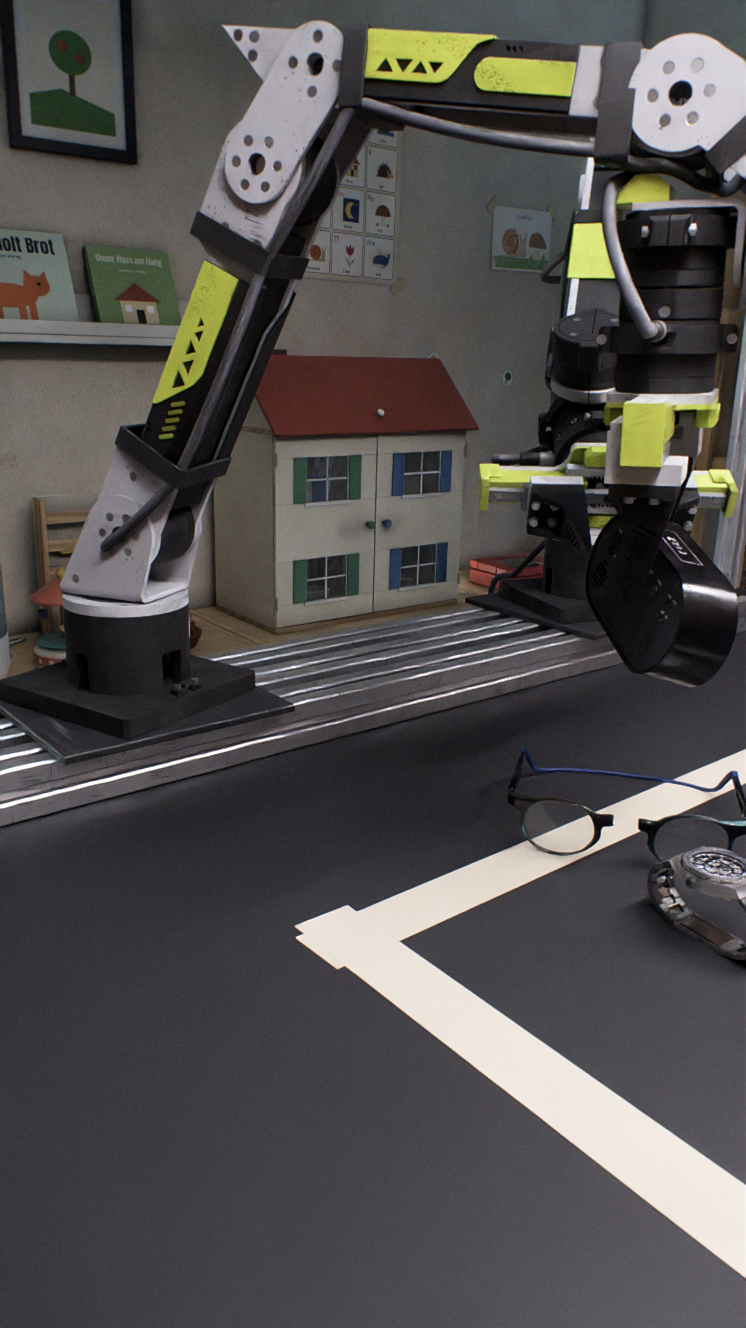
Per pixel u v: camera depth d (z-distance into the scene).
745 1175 0.402
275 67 0.590
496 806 0.724
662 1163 0.406
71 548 1.934
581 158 2.628
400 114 0.562
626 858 0.654
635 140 0.536
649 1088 0.448
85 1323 0.334
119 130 1.896
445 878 0.622
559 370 0.779
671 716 0.915
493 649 0.970
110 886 0.603
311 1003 0.500
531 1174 0.400
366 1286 0.350
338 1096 0.439
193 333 0.655
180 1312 0.339
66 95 1.824
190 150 1.998
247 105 2.045
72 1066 0.453
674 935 0.568
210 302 0.645
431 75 0.559
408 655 0.949
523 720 0.895
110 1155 0.403
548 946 0.554
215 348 0.654
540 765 0.798
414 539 2.224
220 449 0.726
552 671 0.997
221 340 0.651
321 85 0.583
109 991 0.506
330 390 2.053
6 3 1.724
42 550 1.902
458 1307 0.343
